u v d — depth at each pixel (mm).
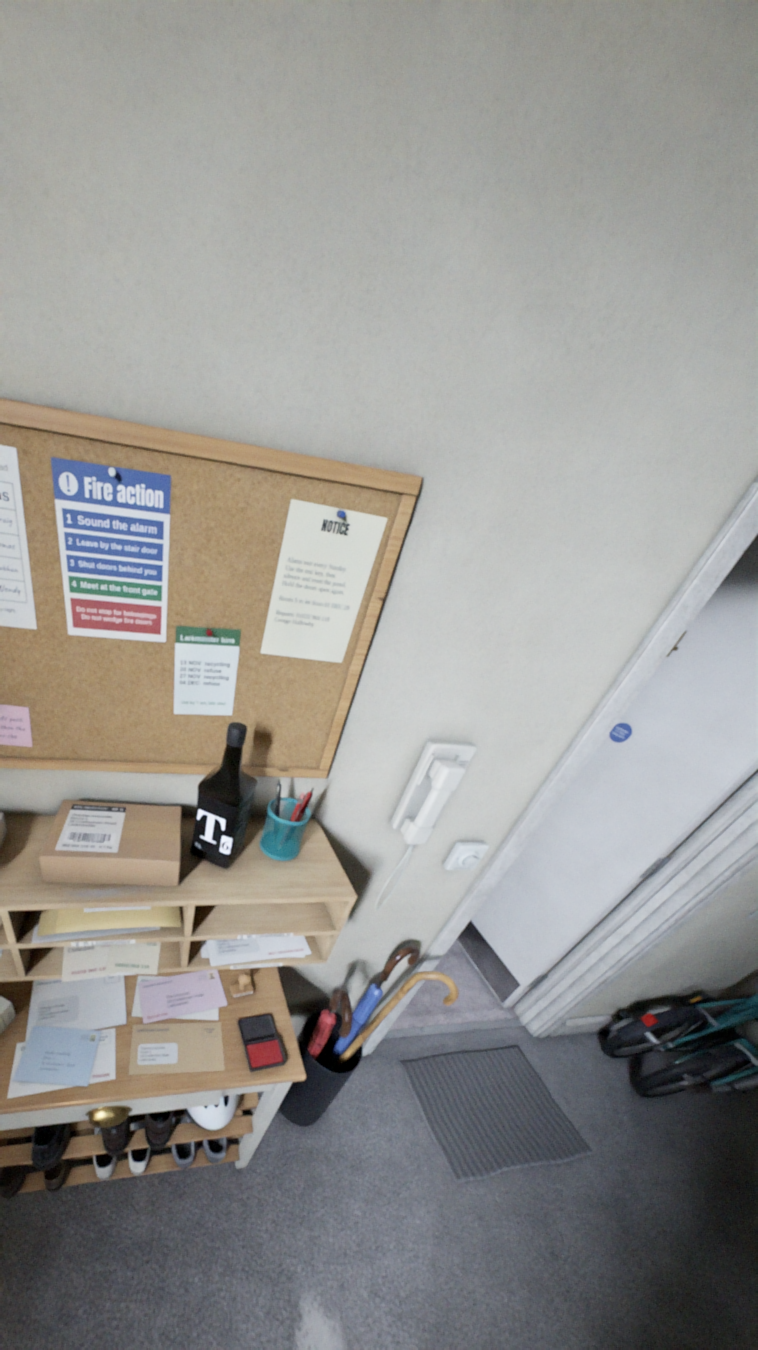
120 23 352
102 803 780
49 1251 1210
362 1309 1193
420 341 495
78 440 496
